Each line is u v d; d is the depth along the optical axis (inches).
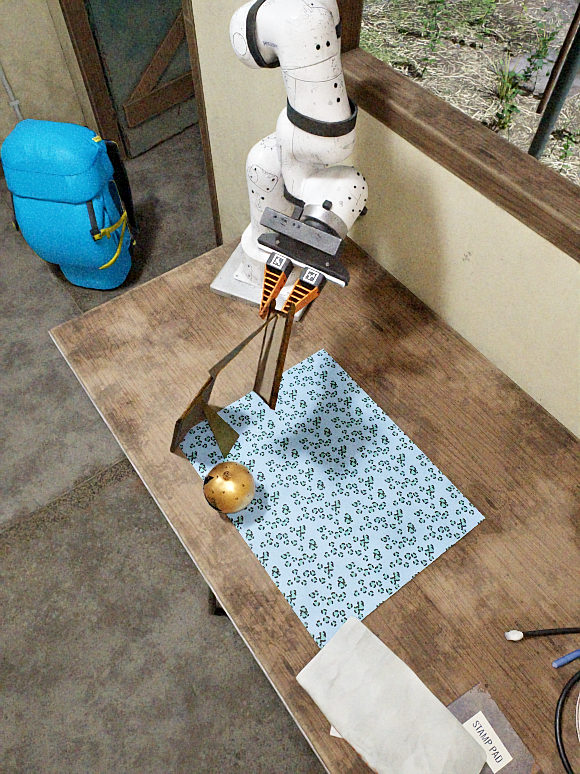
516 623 30.99
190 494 35.15
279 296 43.18
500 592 31.89
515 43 124.42
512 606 31.48
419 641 30.50
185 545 33.54
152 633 58.26
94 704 54.77
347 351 41.18
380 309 43.37
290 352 41.14
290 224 30.59
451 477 35.73
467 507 34.51
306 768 51.92
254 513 34.33
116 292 84.10
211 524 34.09
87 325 42.57
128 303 43.76
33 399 73.86
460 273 39.61
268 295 33.45
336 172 32.38
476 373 40.09
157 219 92.89
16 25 84.66
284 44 27.40
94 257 74.26
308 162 32.20
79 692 55.34
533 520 34.18
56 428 71.48
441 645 30.39
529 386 39.68
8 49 86.20
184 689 55.46
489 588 32.01
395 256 44.92
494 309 38.63
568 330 34.22
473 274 38.58
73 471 68.24
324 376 39.82
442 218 38.29
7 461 68.98
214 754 52.53
